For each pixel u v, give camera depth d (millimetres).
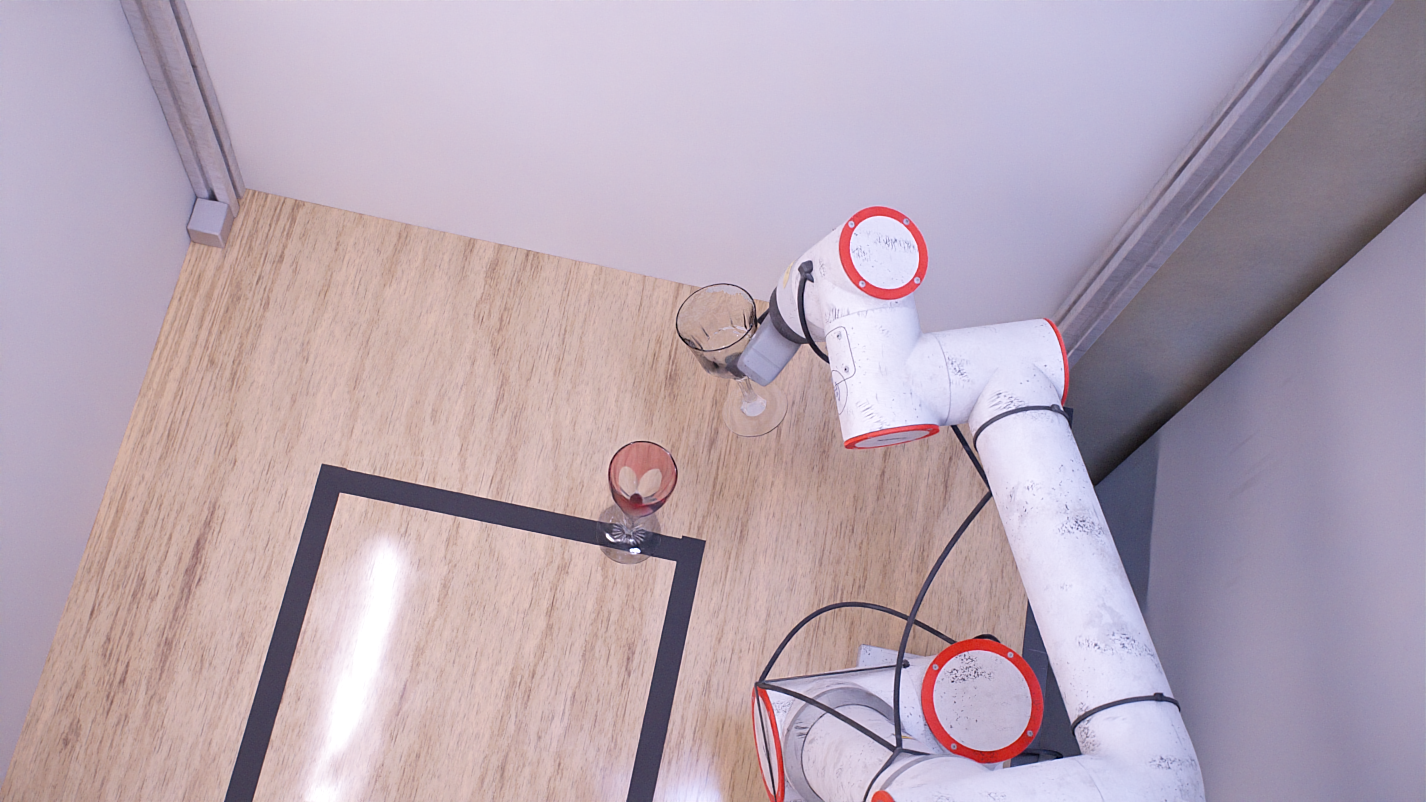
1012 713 1496
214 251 1800
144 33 1484
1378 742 1397
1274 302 1884
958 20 1319
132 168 1565
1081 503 1233
